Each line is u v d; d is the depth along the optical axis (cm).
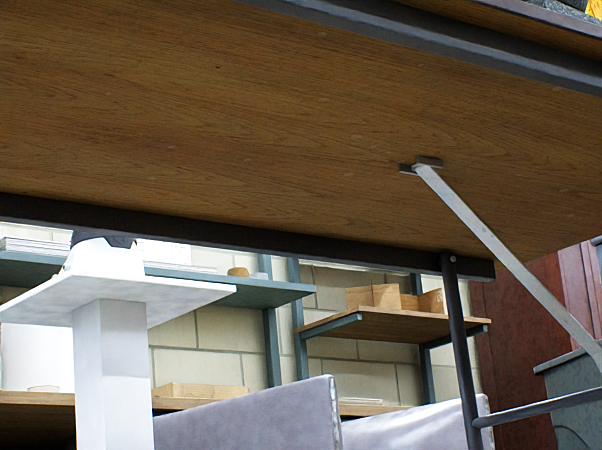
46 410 387.1
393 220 202.7
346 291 538.7
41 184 173.3
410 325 546.4
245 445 329.2
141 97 149.0
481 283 609.9
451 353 600.9
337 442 313.4
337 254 208.3
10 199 175.1
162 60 140.2
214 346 520.5
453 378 597.0
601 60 150.8
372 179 183.4
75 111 151.2
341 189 186.3
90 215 182.1
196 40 136.3
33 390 402.4
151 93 148.2
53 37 132.7
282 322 545.3
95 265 244.2
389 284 538.7
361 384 562.1
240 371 525.0
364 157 174.6
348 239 210.3
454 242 217.5
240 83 147.8
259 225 199.0
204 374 514.0
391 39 132.3
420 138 169.7
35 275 458.6
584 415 397.6
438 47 135.1
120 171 171.3
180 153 167.0
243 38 136.9
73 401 384.3
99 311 240.8
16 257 439.9
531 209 203.7
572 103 162.8
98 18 129.6
